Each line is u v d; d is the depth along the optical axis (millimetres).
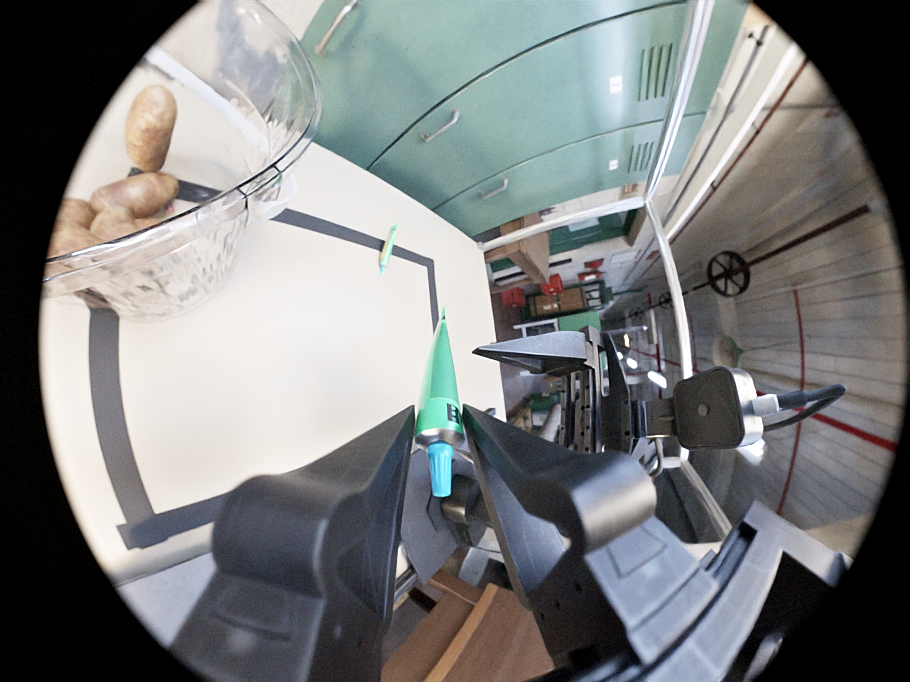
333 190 322
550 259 2649
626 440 109
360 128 319
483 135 411
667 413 104
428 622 384
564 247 2500
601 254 2295
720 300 2047
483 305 870
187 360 122
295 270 266
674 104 180
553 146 448
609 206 620
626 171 512
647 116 284
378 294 421
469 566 801
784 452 850
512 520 50
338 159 323
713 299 2206
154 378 84
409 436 74
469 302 769
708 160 199
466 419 85
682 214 376
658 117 275
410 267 518
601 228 2193
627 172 516
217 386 153
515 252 1035
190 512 79
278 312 240
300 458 233
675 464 504
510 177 587
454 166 517
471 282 805
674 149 360
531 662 216
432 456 70
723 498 1762
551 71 227
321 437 272
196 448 113
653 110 260
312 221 288
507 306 3466
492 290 1842
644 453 142
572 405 148
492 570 1901
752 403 53
